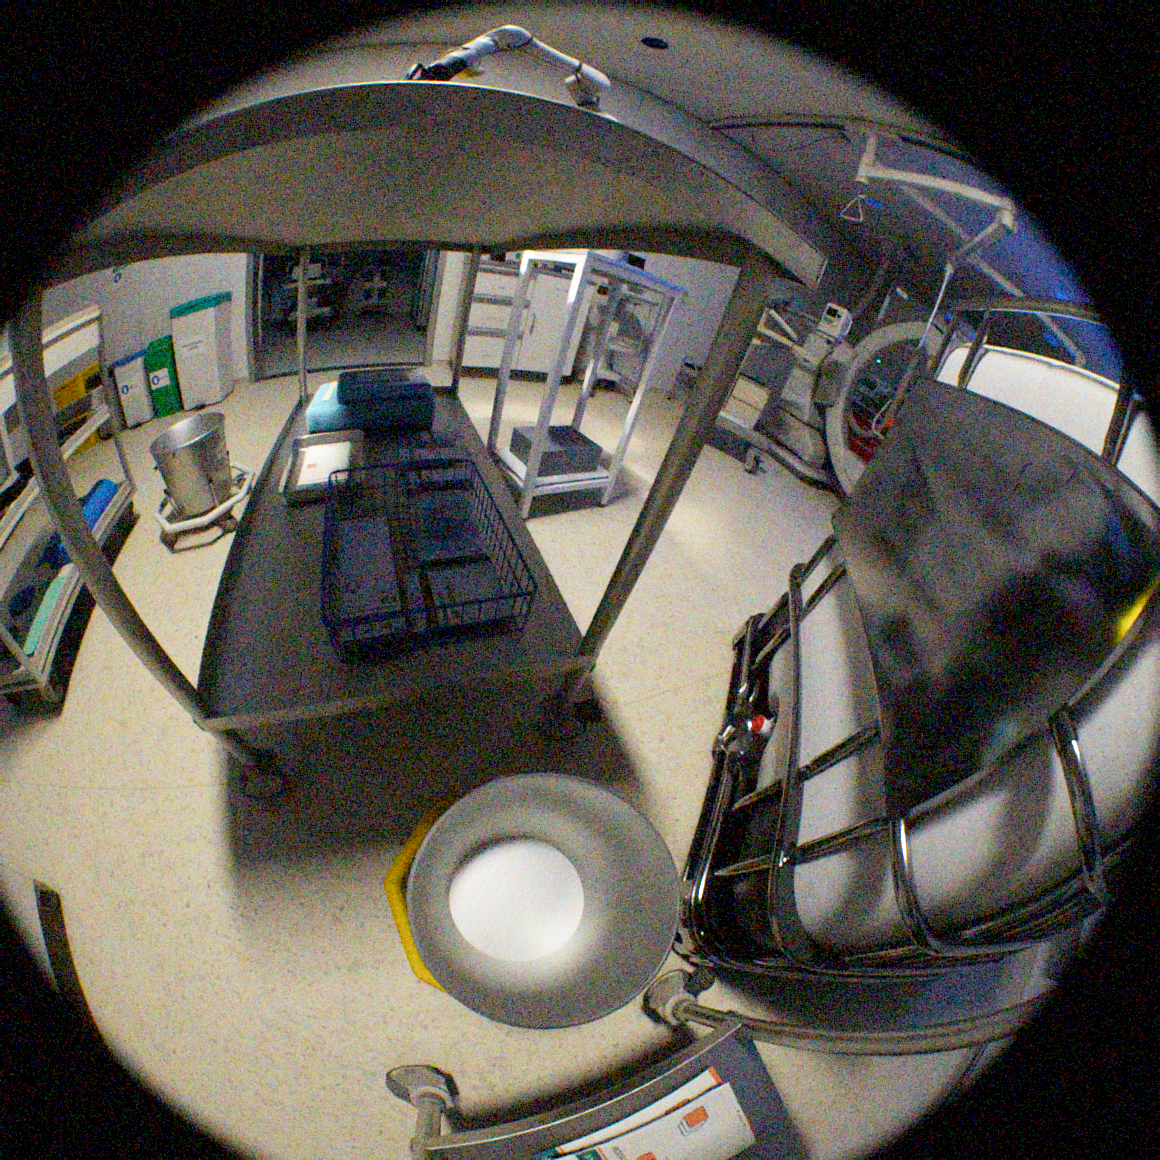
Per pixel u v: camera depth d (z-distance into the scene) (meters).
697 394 0.292
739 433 2.259
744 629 1.093
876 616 0.456
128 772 0.436
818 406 2.680
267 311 3.659
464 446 0.989
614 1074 0.344
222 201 0.097
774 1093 0.163
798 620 0.773
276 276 3.064
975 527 0.268
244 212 0.157
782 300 1.785
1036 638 0.148
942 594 0.315
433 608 0.473
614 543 1.358
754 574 1.480
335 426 0.895
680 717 0.932
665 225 0.266
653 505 0.382
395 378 0.950
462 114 0.060
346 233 0.513
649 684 0.979
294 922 0.428
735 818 0.646
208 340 1.251
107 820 0.337
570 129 0.080
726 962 0.451
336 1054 0.268
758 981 0.495
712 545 1.538
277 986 0.325
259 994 0.295
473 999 0.242
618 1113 0.171
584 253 0.656
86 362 0.737
